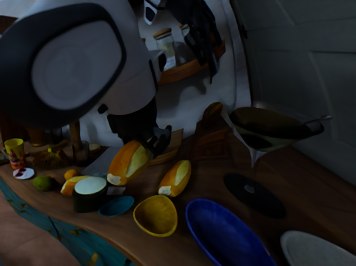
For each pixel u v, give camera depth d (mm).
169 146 155
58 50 76
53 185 270
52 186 264
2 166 412
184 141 135
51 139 683
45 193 227
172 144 151
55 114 71
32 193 230
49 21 82
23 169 379
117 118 139
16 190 246
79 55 79
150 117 119
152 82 114
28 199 195
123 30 110
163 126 283
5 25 939
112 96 127
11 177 330
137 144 162
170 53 255
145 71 112
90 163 364
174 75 209
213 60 57
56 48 76
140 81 112
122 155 157
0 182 417
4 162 437
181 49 284
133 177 98
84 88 78
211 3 131
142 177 140
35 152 505
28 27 82
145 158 119
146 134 125
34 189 254
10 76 74
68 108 74
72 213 93
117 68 86
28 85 70
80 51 80
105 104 140
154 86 116
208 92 126
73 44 78
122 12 111
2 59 78
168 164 98
